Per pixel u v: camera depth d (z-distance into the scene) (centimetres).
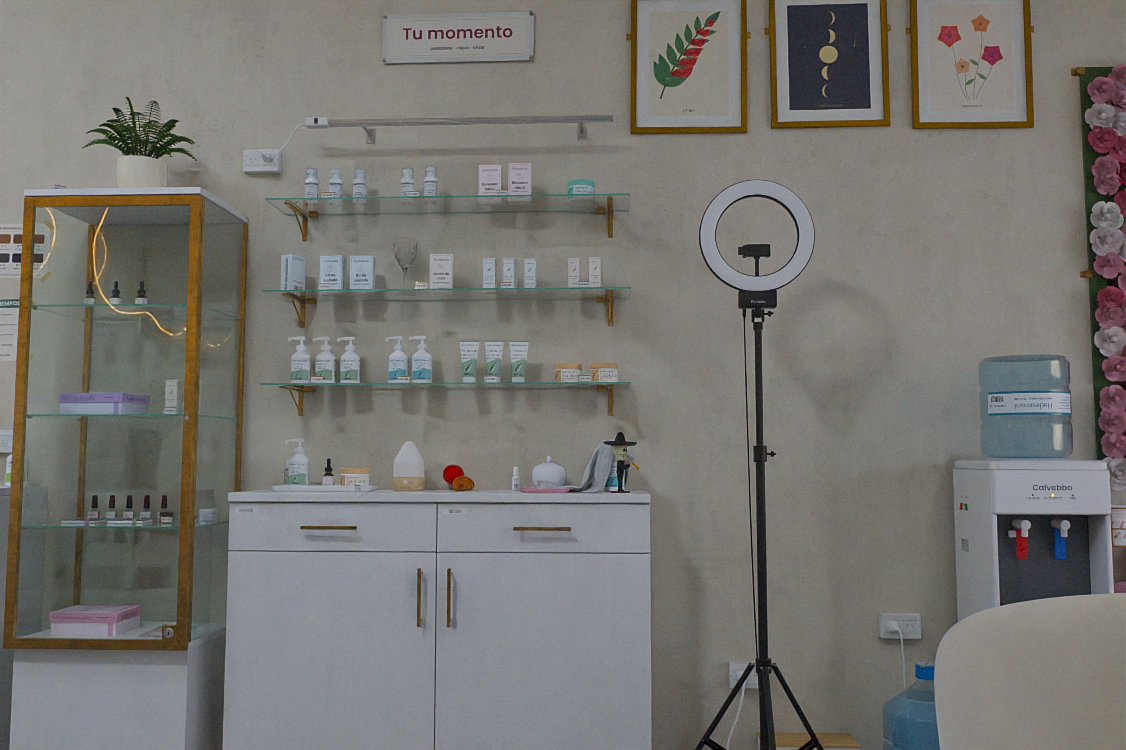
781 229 312.5
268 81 325.9
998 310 306.7
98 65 329.7
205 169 324.6
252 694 280.6
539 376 312.8
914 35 313.7
